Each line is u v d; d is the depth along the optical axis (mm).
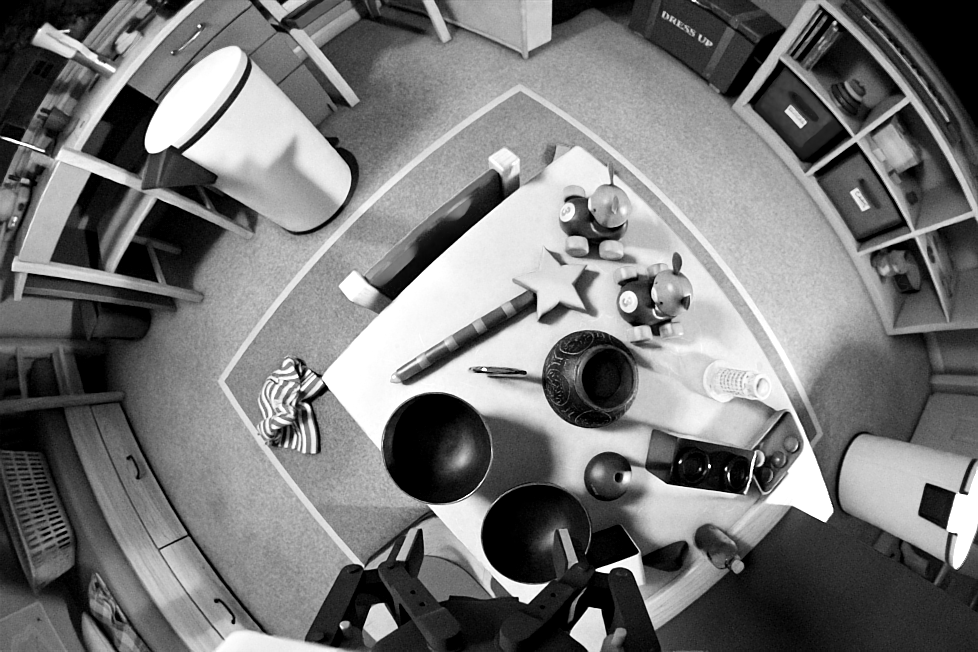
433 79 832
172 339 1140
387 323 441
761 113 547
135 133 660
